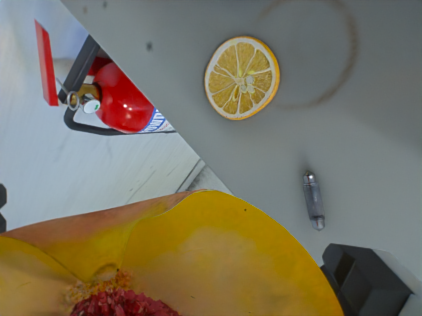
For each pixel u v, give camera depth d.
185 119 0.198
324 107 0.148
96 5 0.232
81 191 0.796
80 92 0.412
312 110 0.151
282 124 0.161
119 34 0.222
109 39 0.229
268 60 0.157
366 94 0.136
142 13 0.206
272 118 0.164
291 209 0.165
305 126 0.154
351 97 0.140
